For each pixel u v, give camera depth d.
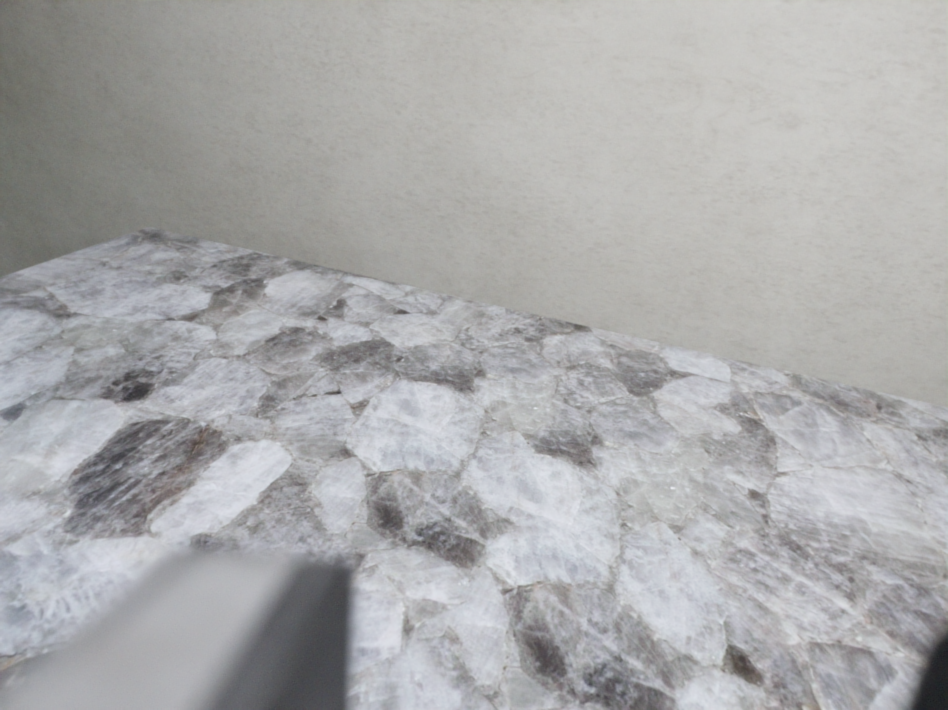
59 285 0.525
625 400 0.435
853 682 0.253
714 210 0.708
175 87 0.890
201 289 0.542
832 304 0.720
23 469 0.323
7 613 0.248
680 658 0.256
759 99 0.627
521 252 0.835
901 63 0.568
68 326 0.463
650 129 0.683
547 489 0.344
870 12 0.555
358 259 0.951
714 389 0.460
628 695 0.240
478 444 0.375
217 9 0.794
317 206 0.920
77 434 0.352
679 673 0.250
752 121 0.641
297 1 0.748
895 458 0.400
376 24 0.728
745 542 0.320
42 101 1.006
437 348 0.481
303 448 0.358
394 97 0.774
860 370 0.754
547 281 0.847
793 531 0.330
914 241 0.650
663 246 0.756
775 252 0.710
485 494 0.336
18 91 1.013
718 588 0.291
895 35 0.558
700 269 0.755
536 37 0.671
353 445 0.364
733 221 0.707
